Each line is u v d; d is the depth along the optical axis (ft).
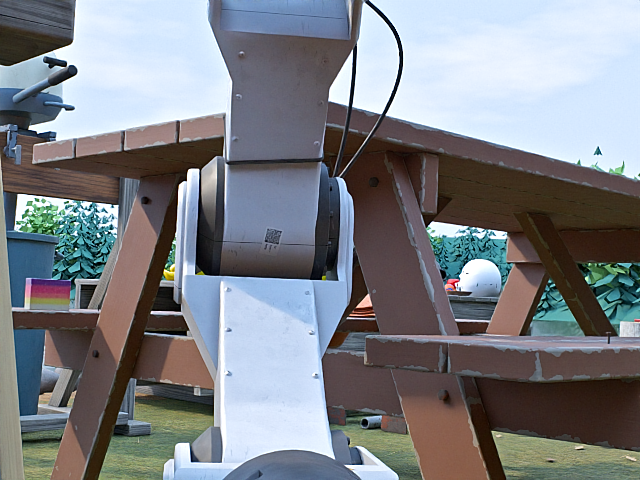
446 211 7.498
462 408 4.223
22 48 1.937
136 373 6.162
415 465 9.444
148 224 5.975
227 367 3.125
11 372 1.596
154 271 5.978
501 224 8.445
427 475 4.330
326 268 3.573
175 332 14.008
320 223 3.481
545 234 7.450
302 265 3.533
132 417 11.042
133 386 11.058
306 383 3.117
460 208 7.231
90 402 6.285
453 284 18.381
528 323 9.220
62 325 6.213
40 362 10.862
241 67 3.268
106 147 5.159
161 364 5.983
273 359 3.177
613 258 8.436
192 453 2.870
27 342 10.531
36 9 1.843
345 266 3.578
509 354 3.299
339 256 3.553
